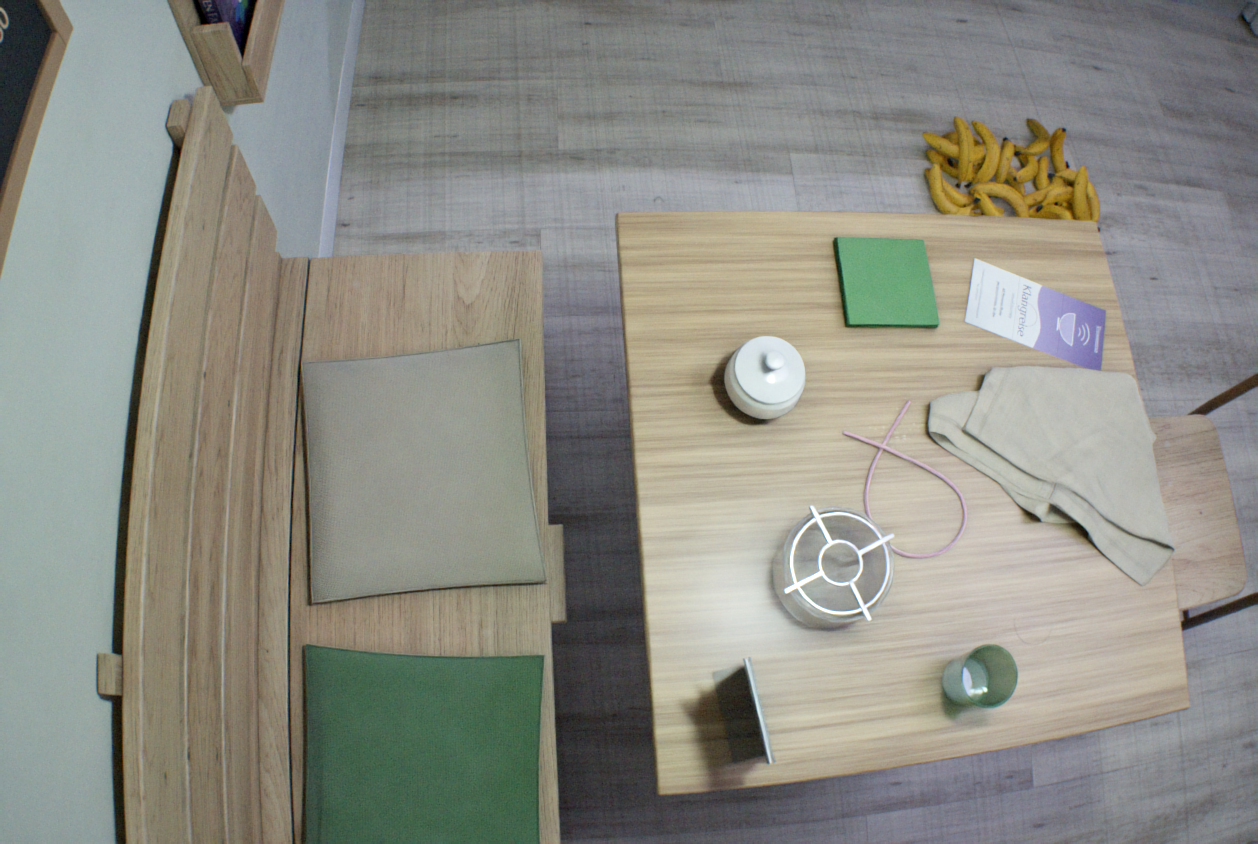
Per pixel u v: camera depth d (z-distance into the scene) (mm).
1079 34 2380
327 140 1931
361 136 2085
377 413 1371
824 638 1061
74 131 782
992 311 1210
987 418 1145
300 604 1313
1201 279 2143
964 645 1068
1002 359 1190
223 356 1148
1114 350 1210
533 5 2241
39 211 726
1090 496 1109
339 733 1224
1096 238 1267
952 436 1136
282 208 1591
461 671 1270
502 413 1387
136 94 924
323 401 1373
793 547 1032
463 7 2227
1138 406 1146
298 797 1224
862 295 1185
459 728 1239
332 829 1179
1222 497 1461
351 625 1310
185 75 1072
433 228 2019
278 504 1357
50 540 750
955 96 2248
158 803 831
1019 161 2200
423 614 1323
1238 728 1777
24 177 675
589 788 1681
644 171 2099
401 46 2176
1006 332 1203
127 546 875
